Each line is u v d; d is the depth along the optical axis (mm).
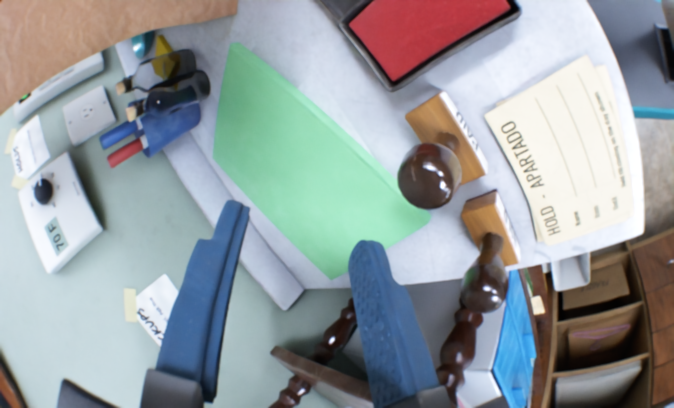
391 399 61
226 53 195
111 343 187
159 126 226
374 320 84
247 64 178
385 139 165
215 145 278
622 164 72
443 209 170
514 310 268
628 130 63
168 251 283
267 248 366
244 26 166
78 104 199
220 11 146
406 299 89
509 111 106
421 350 71
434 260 201
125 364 189
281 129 200
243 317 326
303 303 398
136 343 212
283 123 195
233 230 79
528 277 581
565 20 60
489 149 128
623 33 191
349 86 156
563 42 68
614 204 85
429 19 94
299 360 259
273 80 174
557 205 113
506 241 132
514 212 138
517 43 85
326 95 170
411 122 128
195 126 290
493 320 243
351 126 174
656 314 252
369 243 110
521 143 111
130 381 183
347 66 148
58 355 115
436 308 329
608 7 181
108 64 245
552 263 702
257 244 357
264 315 348
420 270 218
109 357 176
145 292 244
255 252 352
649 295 330
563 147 96
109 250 224
